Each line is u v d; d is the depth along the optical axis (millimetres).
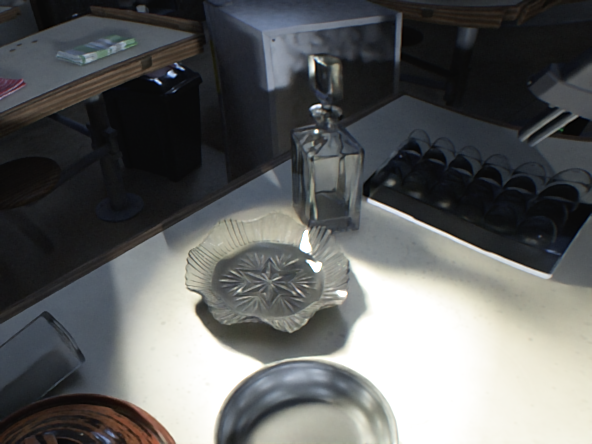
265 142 1508
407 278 665
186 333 710
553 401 468
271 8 1383
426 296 632
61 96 1491
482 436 470
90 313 785
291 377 588
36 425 494
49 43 1903
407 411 528
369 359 595
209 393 632
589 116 525
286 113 1395
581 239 614
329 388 570
